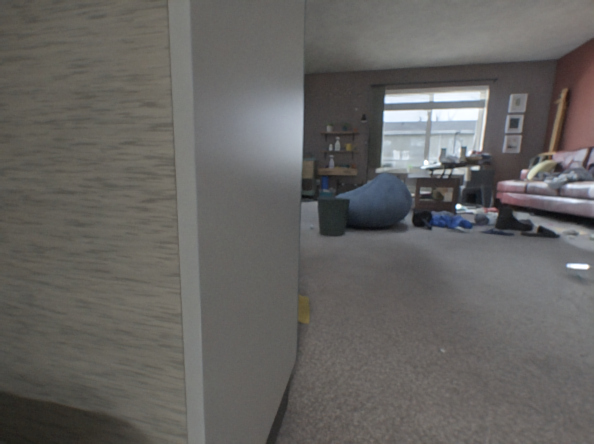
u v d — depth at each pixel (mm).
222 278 232
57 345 240
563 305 957
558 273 1297
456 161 3012
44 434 262
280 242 399
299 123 471
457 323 819
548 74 4539
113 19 183
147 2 176
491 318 854
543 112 4630
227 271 240
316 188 5683
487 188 4501
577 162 3481
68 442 256
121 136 195
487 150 4895
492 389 561
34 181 219
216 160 212
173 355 213
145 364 221
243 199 264
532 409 514
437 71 4889
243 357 287
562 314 891
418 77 4969
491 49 4207
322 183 5432
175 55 177
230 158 234
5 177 225
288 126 405
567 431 470
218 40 204
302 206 4026
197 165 188
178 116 183
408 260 1449
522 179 3844
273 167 348
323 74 5325
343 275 1201
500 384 576
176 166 188
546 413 506
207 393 219
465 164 2994
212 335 221
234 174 243
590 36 3770
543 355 676
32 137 213
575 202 2726
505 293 1048
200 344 206
